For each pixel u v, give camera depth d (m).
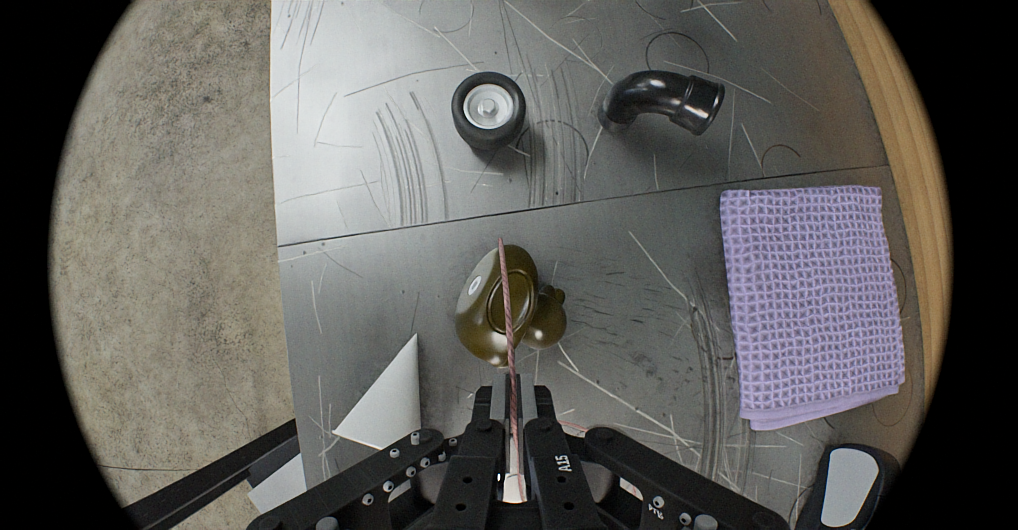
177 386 1.164
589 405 0.324
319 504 0.090
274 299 1.209
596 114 0.355
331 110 0.349
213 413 1.159
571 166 0.348
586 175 0.348
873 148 0.362
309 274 0.330
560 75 0.359
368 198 0.340
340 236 0.336
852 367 0.312
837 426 0.326
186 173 1.250
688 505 0.087
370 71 0.354
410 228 0.338
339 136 0.346
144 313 1.188
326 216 0.337
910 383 0.333
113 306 1.187
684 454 0.321
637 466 0.102
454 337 0.328
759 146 0.357
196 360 1.177
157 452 1.134
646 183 0.349
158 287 1.201
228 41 1.314
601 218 0.343
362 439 0.254
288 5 0.362
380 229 0.337
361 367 0.322
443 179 0.344
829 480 0.299
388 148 0.346
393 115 0.350
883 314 0.320
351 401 0.319
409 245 0.336
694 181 0.350
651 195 0.347
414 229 0.338
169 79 1.292
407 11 0.363
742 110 0.361
